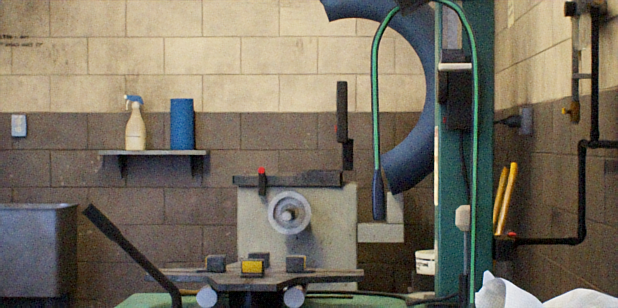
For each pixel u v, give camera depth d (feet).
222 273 11.702
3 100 22.312
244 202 18.759
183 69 22.207
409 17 16.826
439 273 11.563
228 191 22.221
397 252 22.148
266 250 18.760
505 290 3.602
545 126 16.194
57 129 22.293
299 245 18.744
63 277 20.908
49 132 22.299
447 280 11.558
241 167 22.206
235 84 22.184
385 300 12.354
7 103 22.310
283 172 20.667
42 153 22.312
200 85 22.202
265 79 22.166
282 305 11.834
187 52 22.200
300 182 18.664
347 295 12.536
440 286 11.562
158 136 22.241
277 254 18.756
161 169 22.249
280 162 22.189
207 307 11.217
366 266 22.167
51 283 20.652
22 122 22.165
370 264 22.164
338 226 18.723
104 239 22.301
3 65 22.302
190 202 22.244
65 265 21.053
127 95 21.925
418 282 12.974
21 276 20.665
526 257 17.964
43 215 20.638
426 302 11.502
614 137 11.939
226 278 11.277
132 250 10.092
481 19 11.512
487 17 11.511
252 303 11.617
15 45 22.287
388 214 18.599
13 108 22.309
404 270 22.151
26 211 20.646
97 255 22.309
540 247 16.623
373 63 3.471
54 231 20.639
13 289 20.672
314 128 22.156
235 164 22.208
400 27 16.816
